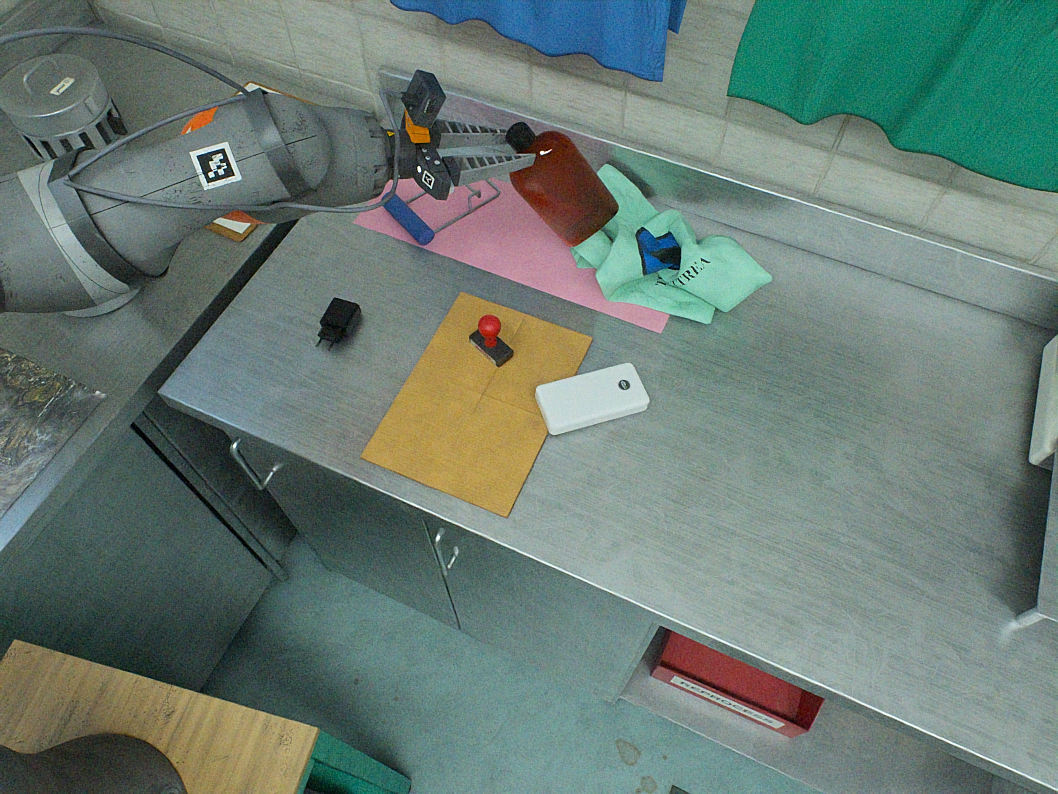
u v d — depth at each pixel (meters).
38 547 1.025
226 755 0.881
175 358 1.101
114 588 1.206
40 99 1.169
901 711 0.842
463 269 1.161
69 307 0.725
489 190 1.245
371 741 1.647
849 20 0.801
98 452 1.026
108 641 1.241
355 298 1.132
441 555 1.076
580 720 1.670
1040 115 0.802
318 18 1.256
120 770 0.801
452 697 1.694
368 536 1.313
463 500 0.966
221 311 1.159
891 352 1.086
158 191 0.698
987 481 0.984
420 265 1.165
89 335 1.096
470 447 1.001
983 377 1.066
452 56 1.201
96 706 0.907
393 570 1.446
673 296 1.124
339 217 1.215
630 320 1.112
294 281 1.148
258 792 0.861
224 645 1.617
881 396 1.049
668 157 1.159
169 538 1.294
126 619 1.265
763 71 0.898
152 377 1.070
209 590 1.478
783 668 0.865
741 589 0.911
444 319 1.107
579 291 1.139
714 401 1.044
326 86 1.379
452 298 1.133
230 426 1.028
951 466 0.995
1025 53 0.763
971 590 0.911
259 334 1.098
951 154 0.884
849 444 1.011
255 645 1.749
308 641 1.754
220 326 1.105
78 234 0.682
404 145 0.849
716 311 1.122
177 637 1.432
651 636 1.138
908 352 1.087
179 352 1.104
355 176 0.812
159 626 1.363
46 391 1.044
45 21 1.388
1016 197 0.992
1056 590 0.850
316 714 1.674
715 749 1.642
